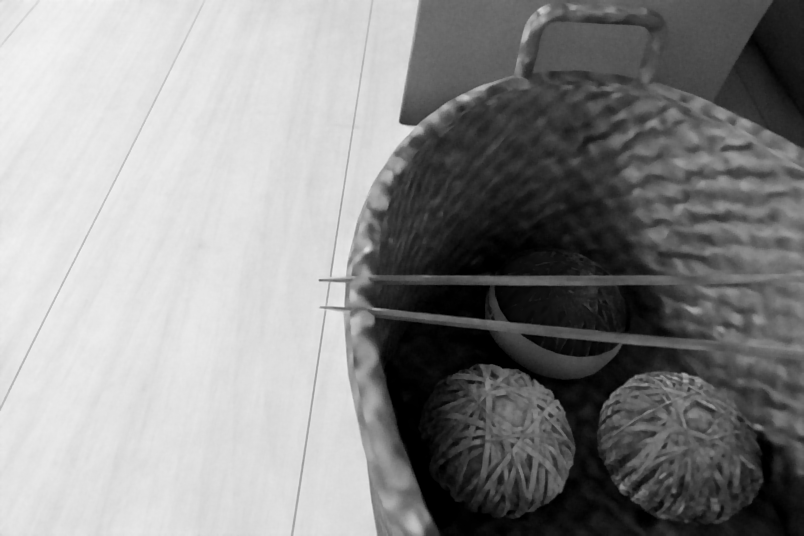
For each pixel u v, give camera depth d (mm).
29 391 400
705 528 332
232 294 448
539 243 435
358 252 275
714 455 296
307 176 529
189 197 514
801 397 327
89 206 508
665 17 447
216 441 376
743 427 308
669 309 403
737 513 304
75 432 381
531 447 302
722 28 441
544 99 365
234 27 688
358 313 253
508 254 444
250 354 415
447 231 400
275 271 461
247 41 669
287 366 409
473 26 490
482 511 312
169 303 444
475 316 427
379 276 266
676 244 385
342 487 358
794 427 330
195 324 432
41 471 365
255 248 477
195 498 354
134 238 485
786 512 333
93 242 482
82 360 414
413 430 374
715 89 475
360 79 621
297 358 413
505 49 497
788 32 610
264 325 430
